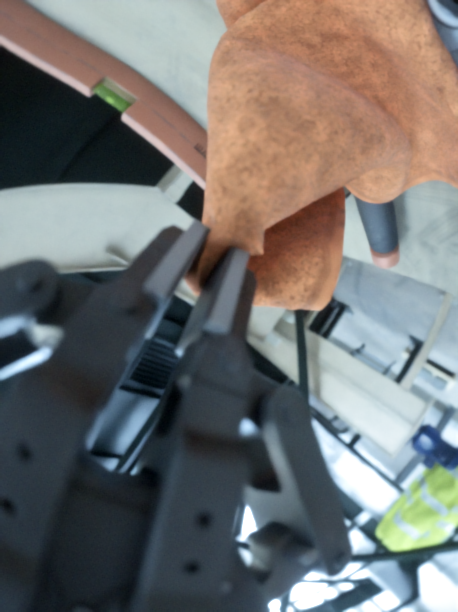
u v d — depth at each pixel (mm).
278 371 3113
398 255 185
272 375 3189
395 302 1889
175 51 108
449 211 113
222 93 53
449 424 3264
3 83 407
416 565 385
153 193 744
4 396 1270
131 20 66
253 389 50
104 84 149
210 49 98
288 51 53
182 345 60
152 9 55
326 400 1297
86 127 952
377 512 915
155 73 146
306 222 98
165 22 70
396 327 2391
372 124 55
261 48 50
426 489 704
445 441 718
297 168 58
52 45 69
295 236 94
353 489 1120
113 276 1544
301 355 1336
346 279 2293
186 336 58
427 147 80
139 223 763
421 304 1534
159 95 177
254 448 56
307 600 2267
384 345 3466
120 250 765
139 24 72
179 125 207
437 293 1234
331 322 3188
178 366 56
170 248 61
